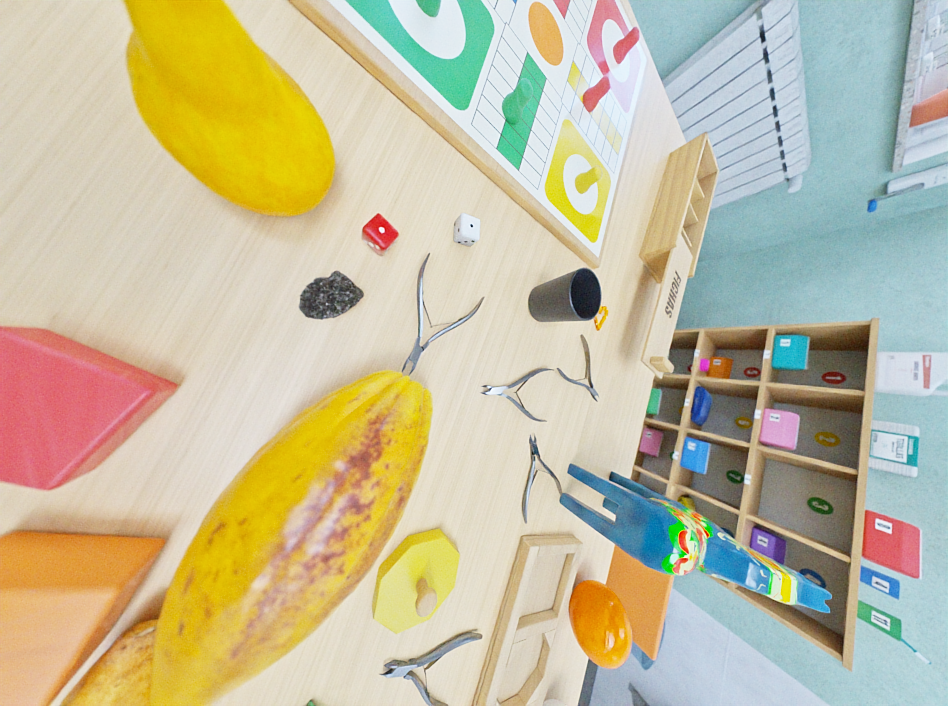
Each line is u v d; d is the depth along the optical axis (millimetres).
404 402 135
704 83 993
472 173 221
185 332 132
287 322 155
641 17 967
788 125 1025
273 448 108
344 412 119
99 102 114
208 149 96
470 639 236
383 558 195
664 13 940
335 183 166
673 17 941
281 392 155
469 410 232
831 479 1120
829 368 1241
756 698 1092
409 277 195
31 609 92
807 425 1230
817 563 1072
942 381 931
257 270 147
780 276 1554
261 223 146
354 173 171
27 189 105
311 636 171
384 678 200
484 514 247
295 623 94
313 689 173
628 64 326
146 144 122
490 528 252
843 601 996
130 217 120
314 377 164
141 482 126
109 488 121
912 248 1198
